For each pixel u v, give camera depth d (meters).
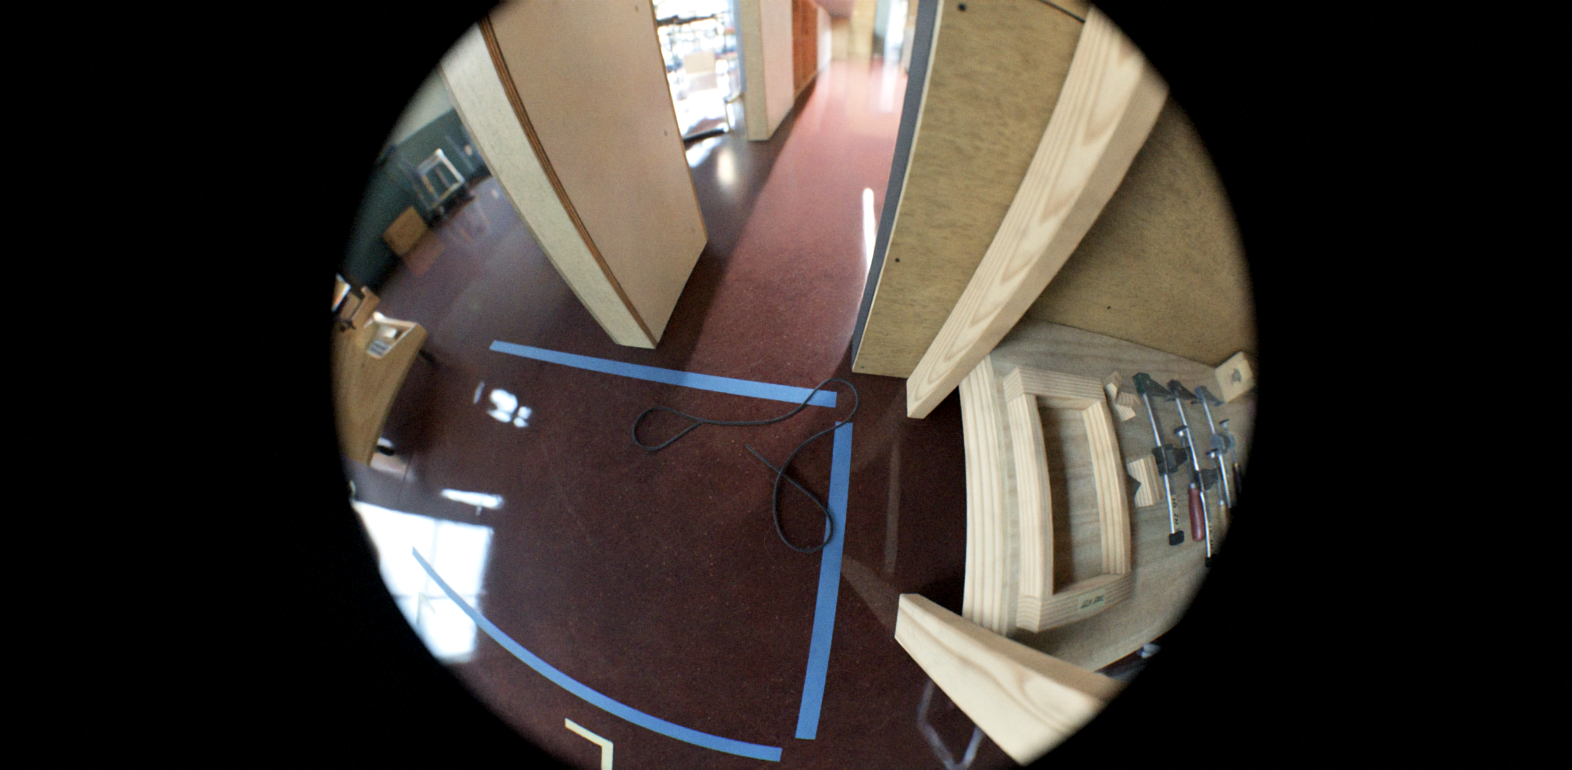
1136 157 0.154
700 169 1.253
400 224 1.298
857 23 5.838
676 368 0.683
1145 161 0.151
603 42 0.274
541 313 0.800
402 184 1.280
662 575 0.452
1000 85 0.165
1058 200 0.184
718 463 0.570
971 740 0.238
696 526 0.505
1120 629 0.154
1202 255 0.185
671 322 0.755
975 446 0.375
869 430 0.601
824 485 0.546
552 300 0.828
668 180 0.619
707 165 1.275
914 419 0.609
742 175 1.187
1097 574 0.205
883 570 0.458
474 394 0.642
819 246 0.900
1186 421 0.271
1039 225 0.216
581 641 0.358
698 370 0.679
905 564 0.461
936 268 0.378
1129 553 0.181
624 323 0.618
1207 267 0.192
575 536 0.475
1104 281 0.307
